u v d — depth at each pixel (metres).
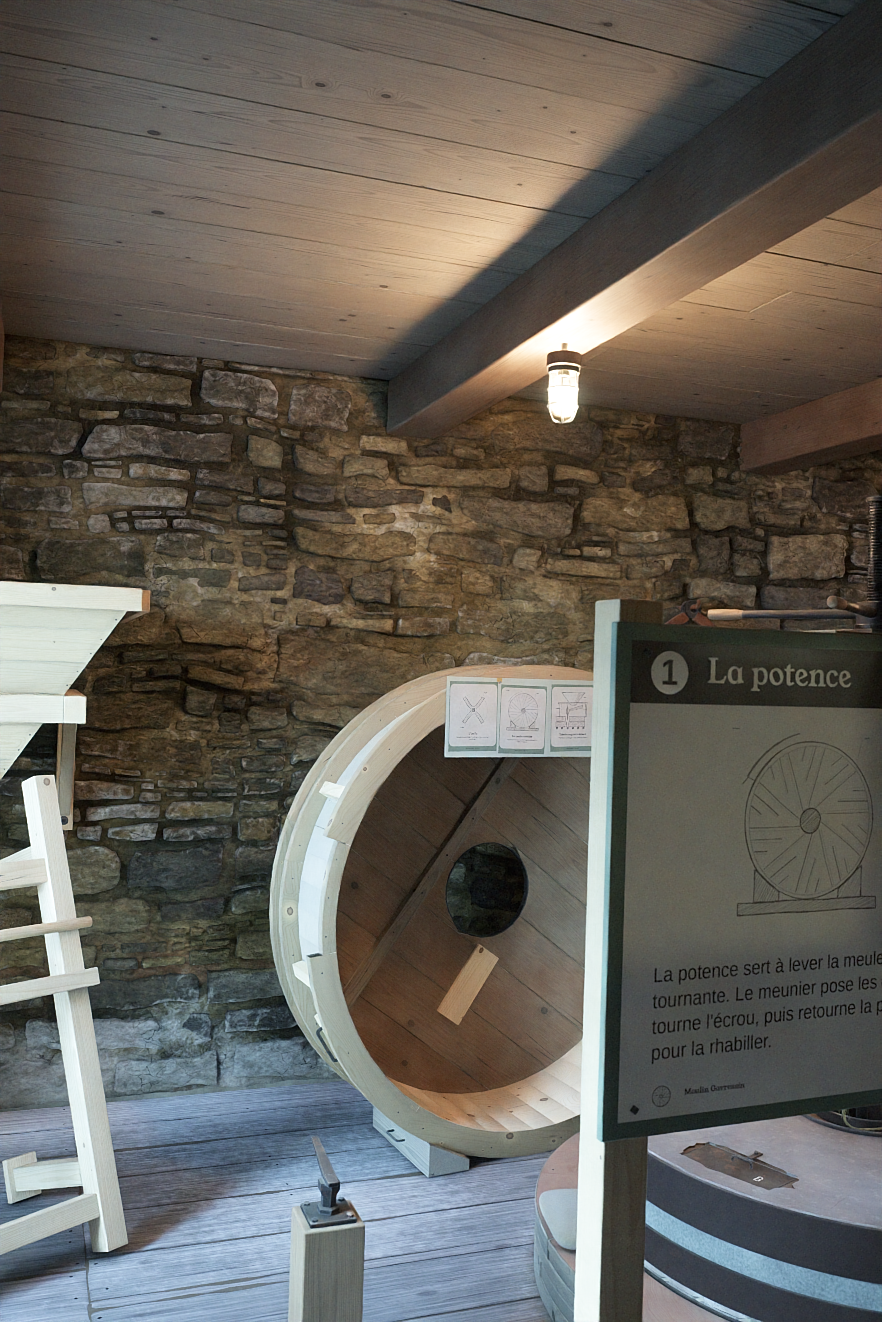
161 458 4.891
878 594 3.487
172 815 4.883
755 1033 1.989
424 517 5.284
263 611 5.029
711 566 5.820
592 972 1.961
